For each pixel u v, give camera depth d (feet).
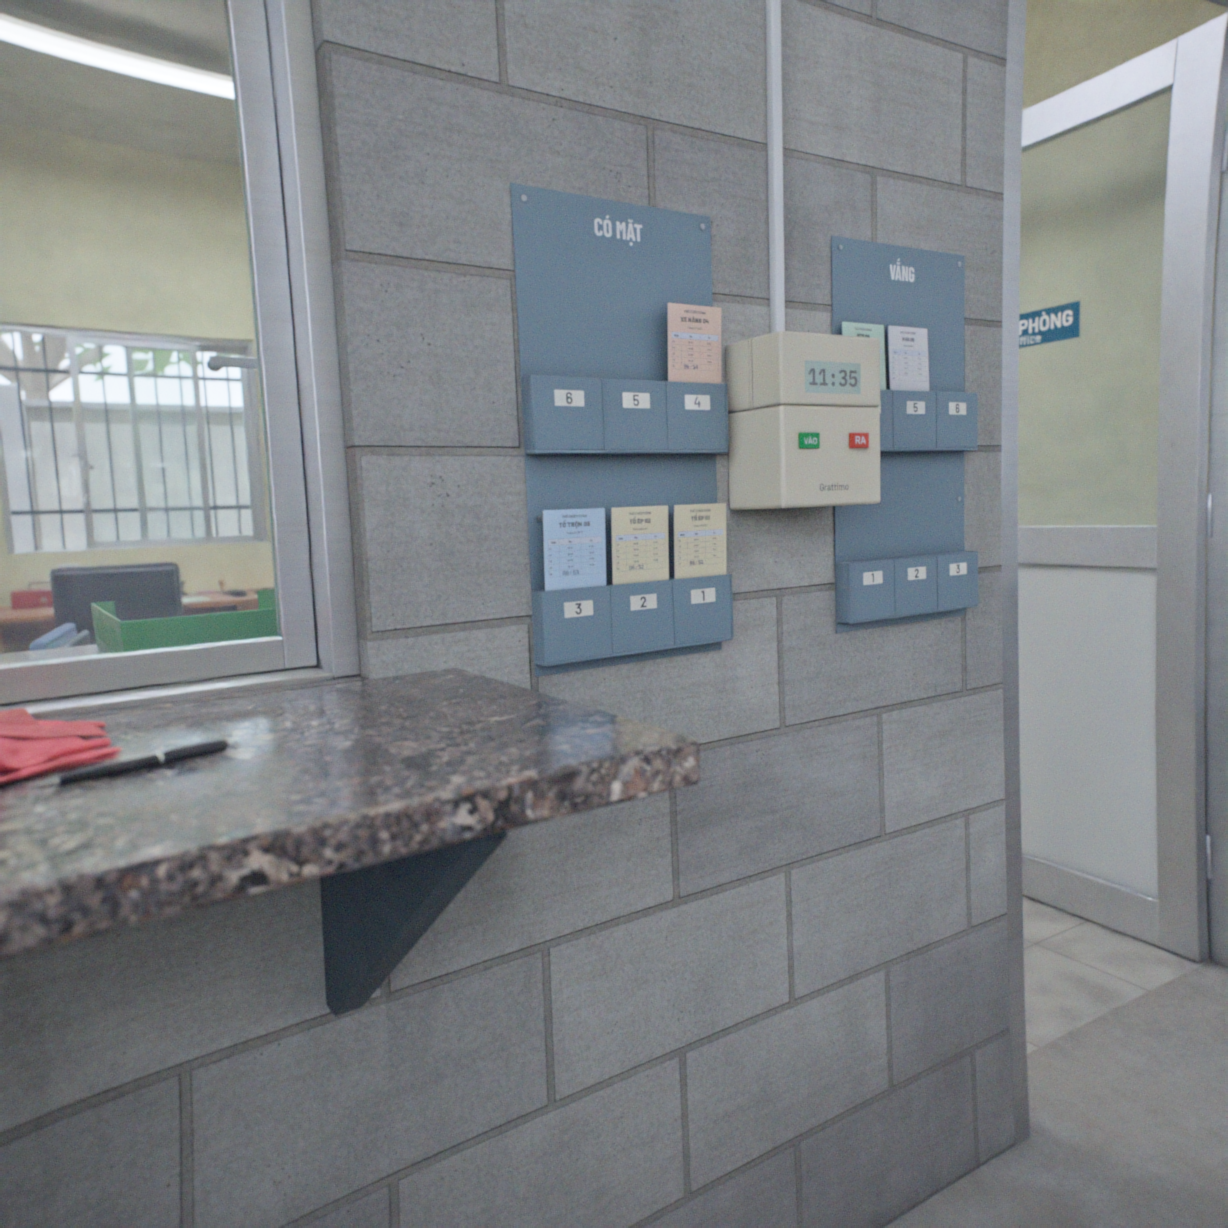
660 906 4.232
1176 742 7.707
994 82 5.160
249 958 3.295
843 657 4.782
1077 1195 5.347
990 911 5.503
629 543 3.941
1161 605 7.716
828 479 4.164
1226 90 7.244
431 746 2.421
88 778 2.236
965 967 5.402
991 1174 5.476
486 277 3.640
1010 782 5.554
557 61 3.763
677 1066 4.325
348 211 3.352
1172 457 7.561
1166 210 7.494
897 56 4.763
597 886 4.046
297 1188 3.430
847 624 4.768
